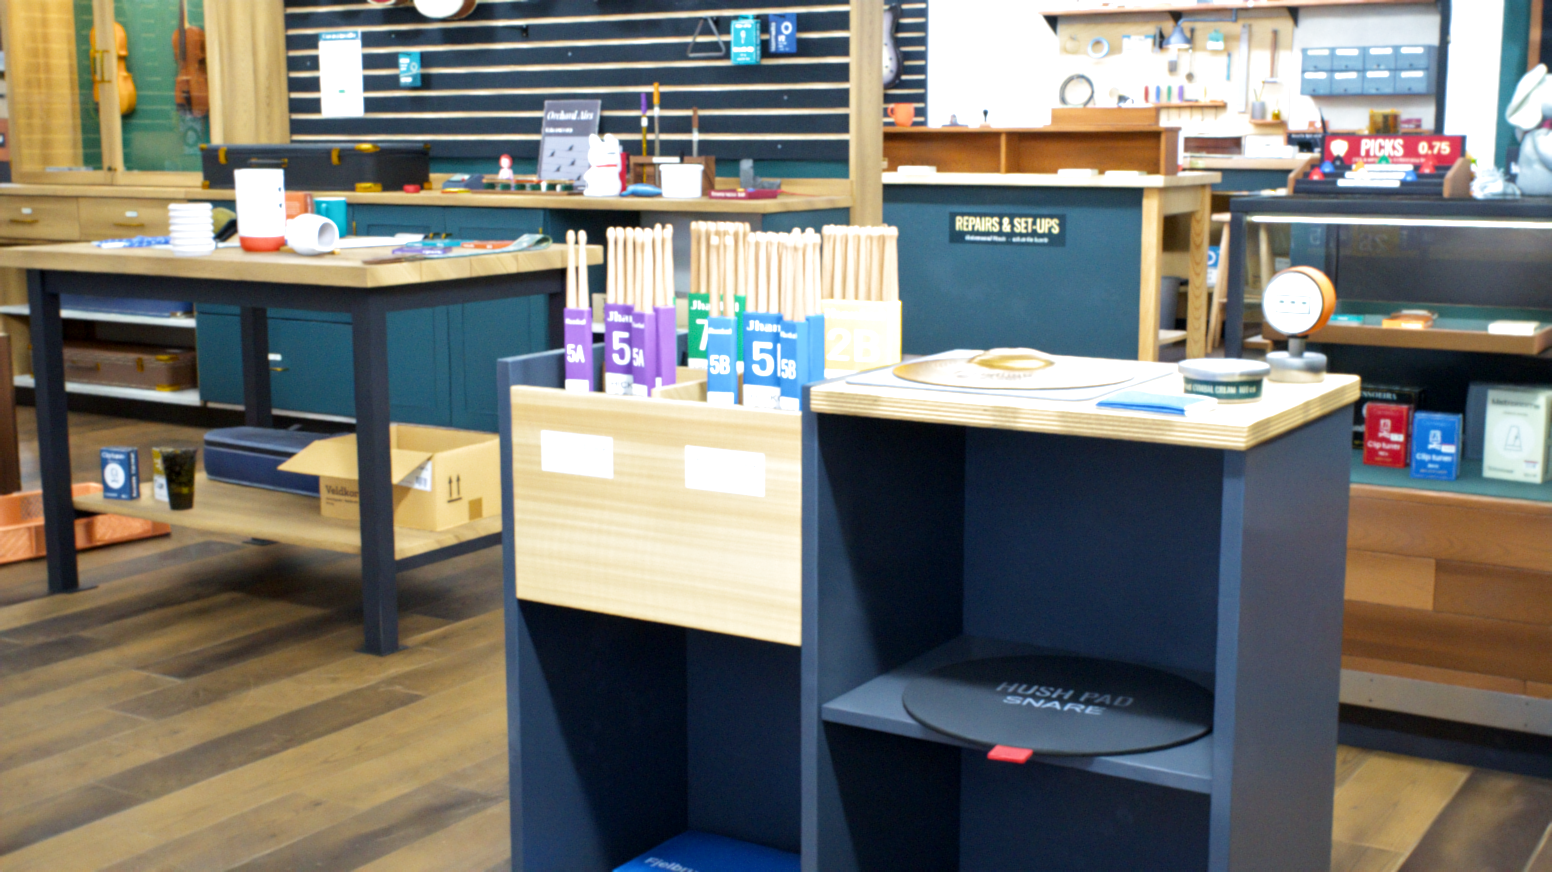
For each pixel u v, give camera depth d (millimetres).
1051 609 2180
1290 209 3095
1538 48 4674
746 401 2103
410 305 3780
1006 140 7428
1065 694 1982
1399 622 3096
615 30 6020
